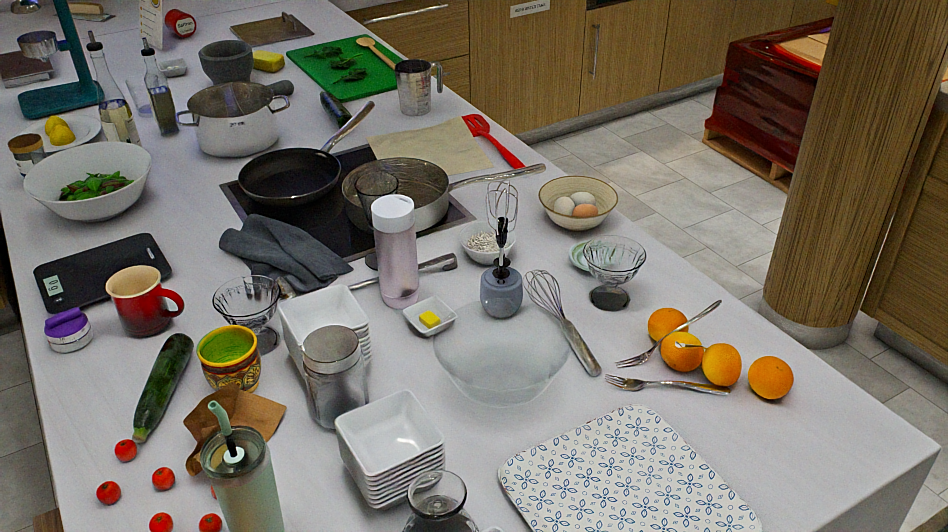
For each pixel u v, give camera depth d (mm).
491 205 1676
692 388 1229
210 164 1832
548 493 1074
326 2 2743
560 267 1497
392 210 1301
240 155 1844
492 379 1260
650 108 4124
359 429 1075
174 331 1362
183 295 1442
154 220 1644
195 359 1306
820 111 2253
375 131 1956
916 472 1137
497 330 1355
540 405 1214
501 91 3478
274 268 1487
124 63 2324
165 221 1641
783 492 1080
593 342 1328
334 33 2502
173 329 1367
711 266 3021
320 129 1968
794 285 2542
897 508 1184
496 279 1352
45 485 2231
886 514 1170
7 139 1944
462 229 1516
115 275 1333
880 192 2272
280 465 1127
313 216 1644
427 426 1058
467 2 3159
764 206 3357
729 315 1380
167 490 1095
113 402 1230
